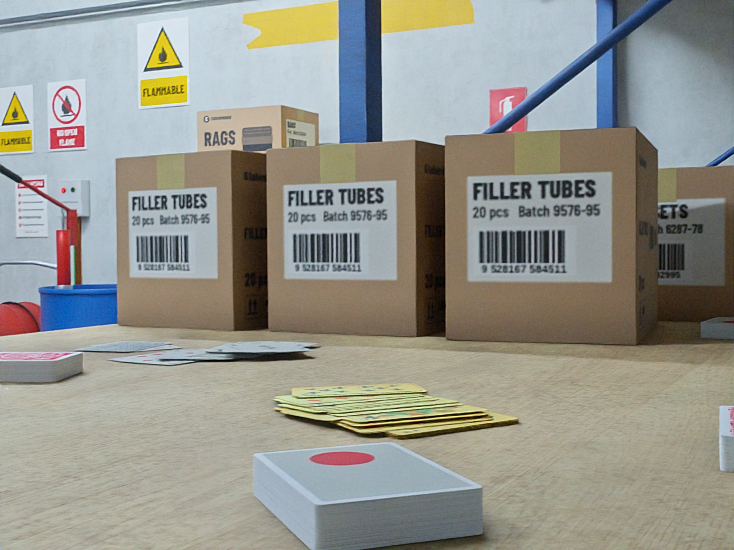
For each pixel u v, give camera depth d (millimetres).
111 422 587
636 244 996
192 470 460
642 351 944
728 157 3415
